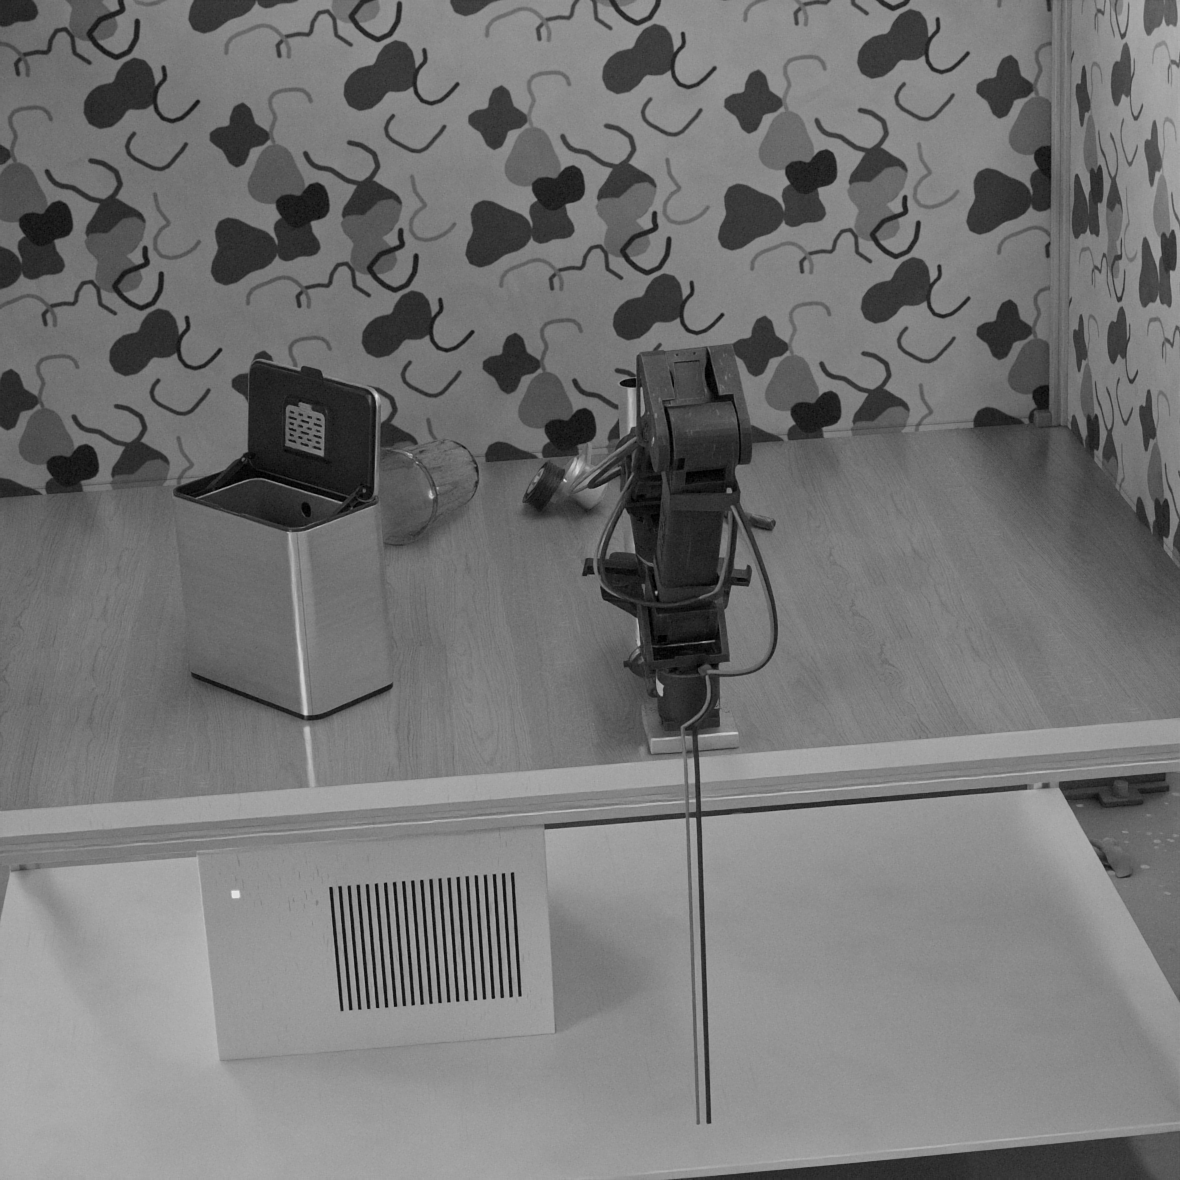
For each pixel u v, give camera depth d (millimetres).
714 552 2711
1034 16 3495
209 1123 3139
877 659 2998
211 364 3560
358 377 3582
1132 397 3339
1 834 2760
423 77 3456
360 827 2802
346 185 3495
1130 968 3362
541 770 2787
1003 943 3434
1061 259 3593
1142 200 3229
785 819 3771
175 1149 3092
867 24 3481
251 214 3497
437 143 3486
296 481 2988
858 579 3209
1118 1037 3219
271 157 3474
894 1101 3119
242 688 2976
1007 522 3354
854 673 2967
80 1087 3220
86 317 3524
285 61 3434
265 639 2923
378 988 3245
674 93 3490
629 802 2825
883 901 3548
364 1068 3234
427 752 2834
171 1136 3117
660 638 2836
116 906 3625
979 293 3615
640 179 3525
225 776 2803
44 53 3405
